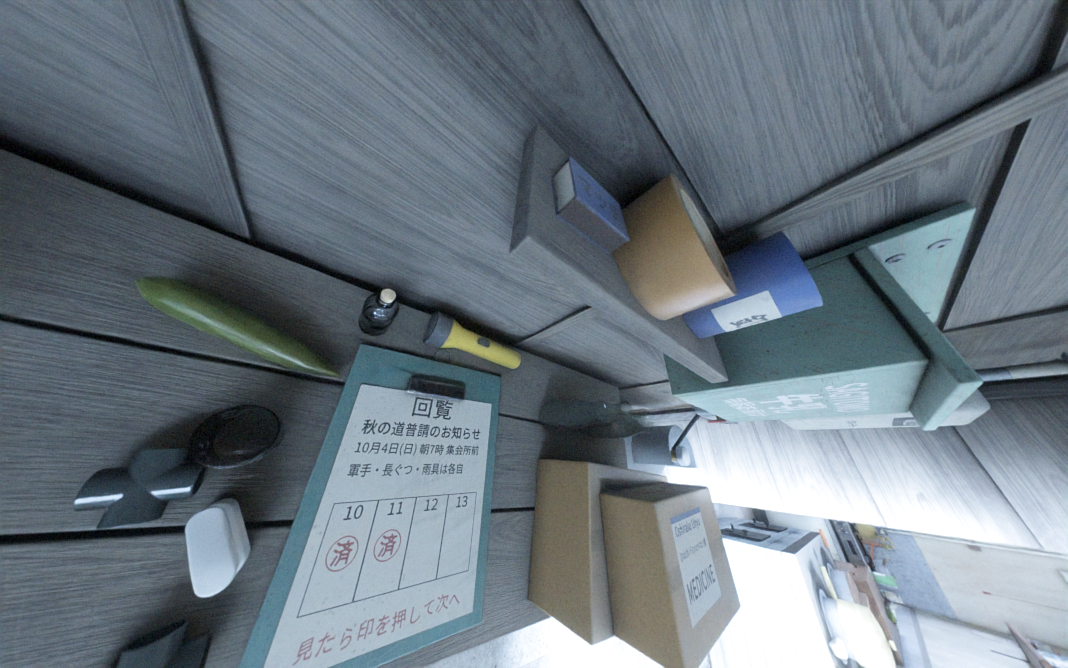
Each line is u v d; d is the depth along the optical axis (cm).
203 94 18.0
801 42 14.3
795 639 127.3
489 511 36.2
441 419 36.2
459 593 30.4
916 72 15.1
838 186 20.2
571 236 14.9
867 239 24.0
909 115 16.9
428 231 28.8
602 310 17.1
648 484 43.2
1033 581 210.4
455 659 80.5
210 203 26.4
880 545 268.3
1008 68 14.8
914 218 23.2
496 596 33.5
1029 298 31.0
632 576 29.6
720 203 22.9
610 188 22.8
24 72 18.3
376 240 30.3
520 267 33.2
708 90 16.3
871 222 23.8
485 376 43.6
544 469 43.1
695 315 23.6
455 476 34.7
